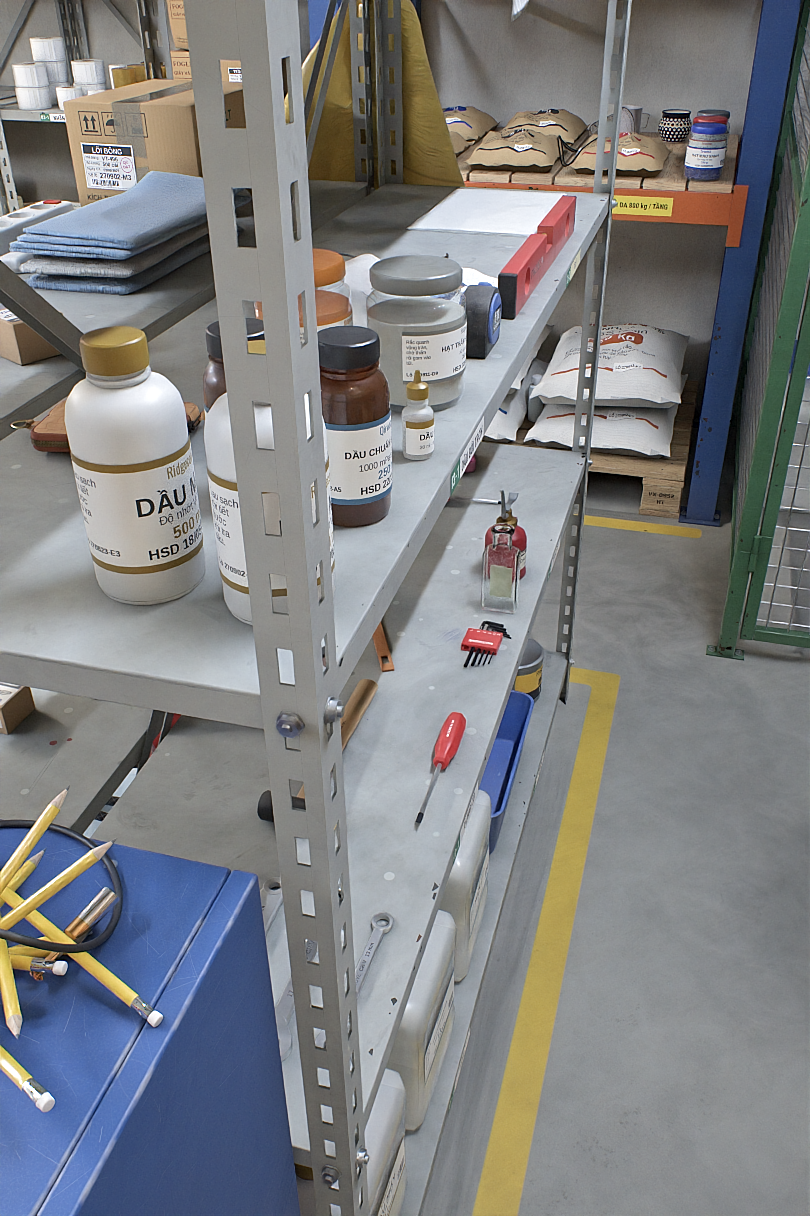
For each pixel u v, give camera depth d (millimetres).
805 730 2307
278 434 524
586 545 3013
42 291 1350
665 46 3221
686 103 3286
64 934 583
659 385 3052
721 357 2855
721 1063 1631
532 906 1897
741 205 2640
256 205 465
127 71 3148
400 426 969
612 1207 1449
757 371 2960
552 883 1943
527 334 1188
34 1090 496
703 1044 1659
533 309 1266
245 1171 704
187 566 713
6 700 1354
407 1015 1290
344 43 1837
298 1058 968
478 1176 1487
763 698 2404
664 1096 1586
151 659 660
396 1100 1199
